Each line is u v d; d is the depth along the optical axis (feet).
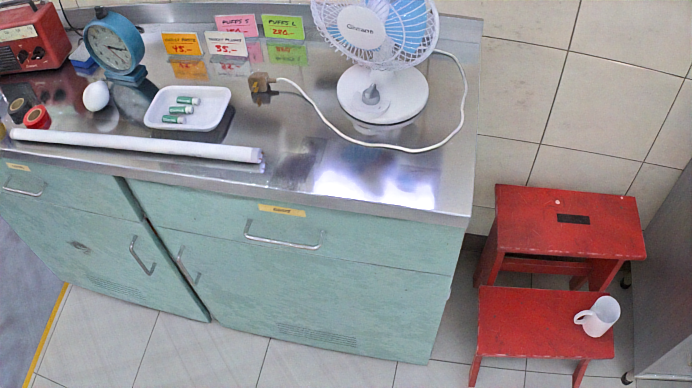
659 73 3.121
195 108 3.116
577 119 3.718
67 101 3.322
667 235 3.950
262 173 2.783
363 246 3.059
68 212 3.717
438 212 2.569
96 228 3.812
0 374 4.860
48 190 3.498
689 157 3.647
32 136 3.044
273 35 3.461
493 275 4.295
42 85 3.488
